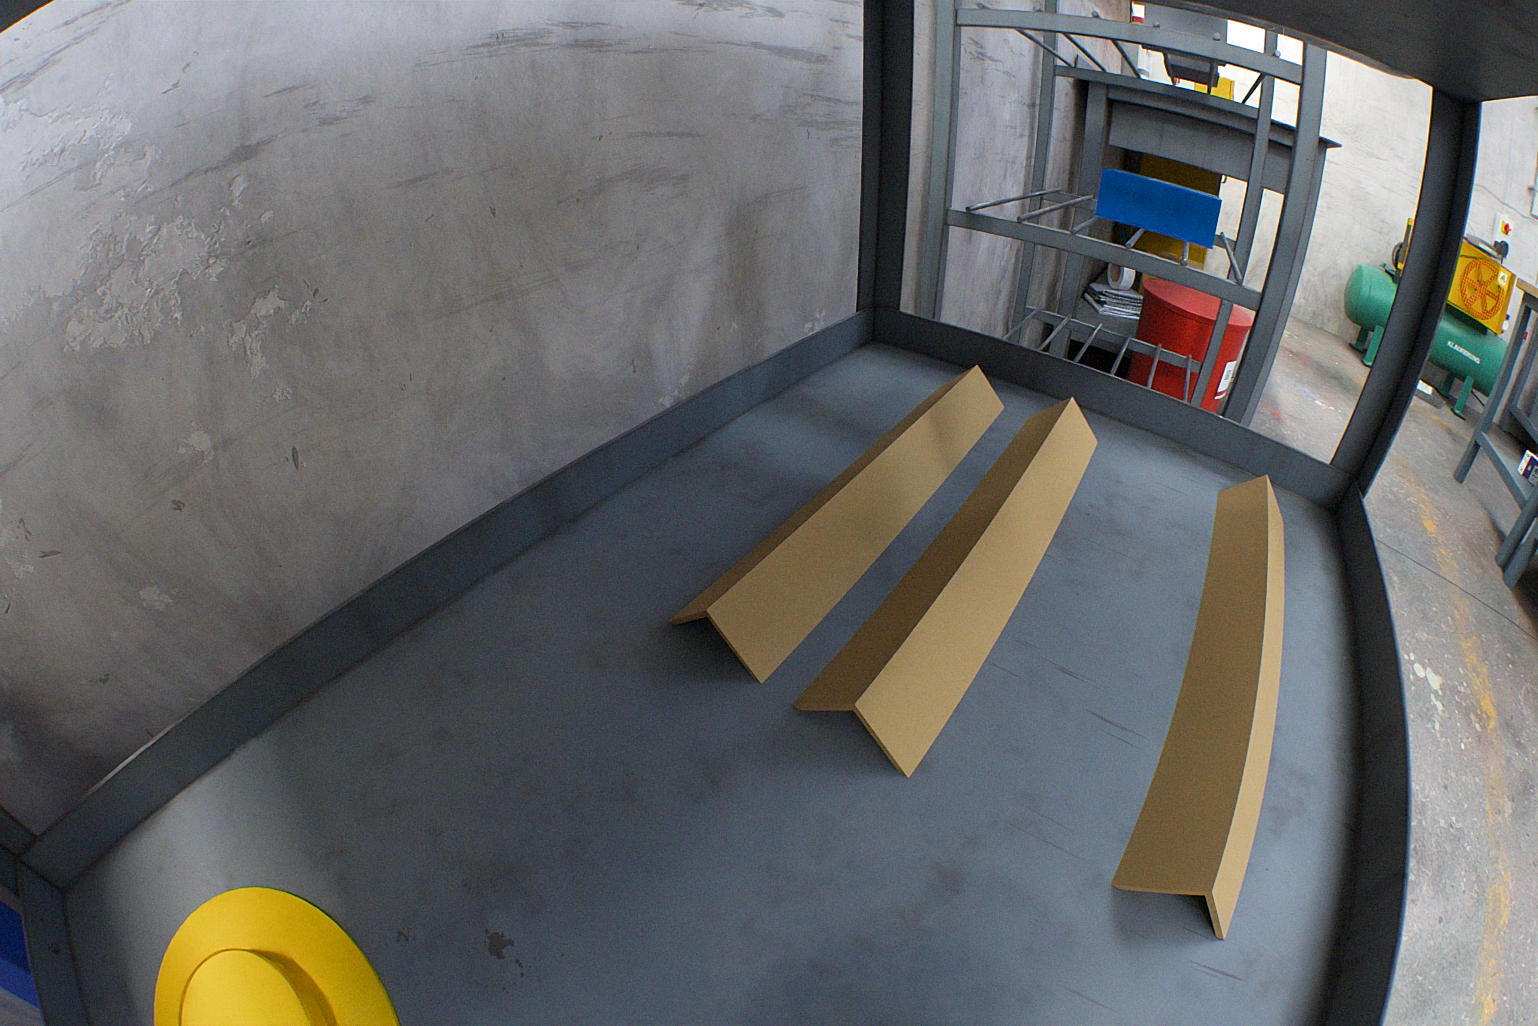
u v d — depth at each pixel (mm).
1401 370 224
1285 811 150
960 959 136
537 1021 118
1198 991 106
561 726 213
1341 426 1318
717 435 390
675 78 332
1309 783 156
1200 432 357
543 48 254
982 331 1041
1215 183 1772
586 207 329
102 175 102
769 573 251
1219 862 123
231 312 186
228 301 183
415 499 310
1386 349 228
